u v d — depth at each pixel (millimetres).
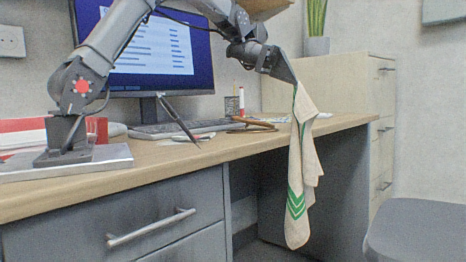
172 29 1117
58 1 976
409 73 1713
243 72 1667
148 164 493
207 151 586
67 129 492
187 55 1168
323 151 1450
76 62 497
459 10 1454
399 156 1802
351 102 1447
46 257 403
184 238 579
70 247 425
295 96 768
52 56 973
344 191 1405
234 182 1569
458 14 1459
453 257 650
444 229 794
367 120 1197
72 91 486
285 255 1619
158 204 529
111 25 539
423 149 1714
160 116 1287
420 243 715
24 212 355
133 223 495
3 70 881
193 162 542
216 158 585
